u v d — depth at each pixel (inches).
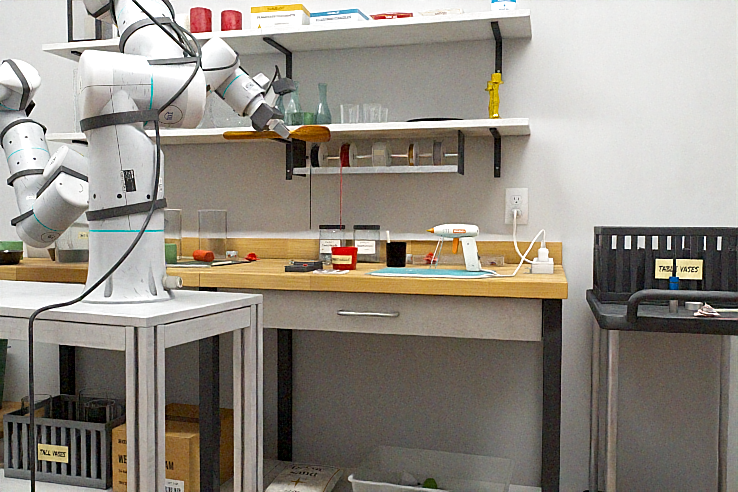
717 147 77.04
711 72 76.91
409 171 79.34
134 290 44.16
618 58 79.42
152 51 47.40
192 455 75.12
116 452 77.50
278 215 91.24
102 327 39.56
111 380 99.00
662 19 78.03
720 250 70.78
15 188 66.79
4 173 102.52
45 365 101.90
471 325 62.48
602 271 68.92
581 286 81.45
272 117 72.66
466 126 75.33
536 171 82.31
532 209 82.60
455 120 75.65
